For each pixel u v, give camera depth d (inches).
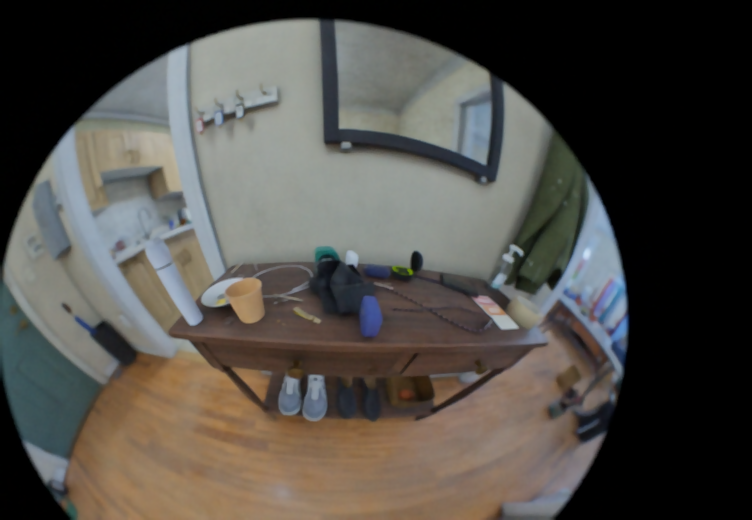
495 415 25.45
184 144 8.04
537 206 5.94
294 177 11.97
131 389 33.57
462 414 28.34
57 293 15.44
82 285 22.38
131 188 31.59
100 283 21.98
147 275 37.57
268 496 20.00
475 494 13.82
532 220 7.24
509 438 19.63
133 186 32.01
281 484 21.94
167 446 24.29
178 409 31.75
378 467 23.53
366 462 24.58
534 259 8.64
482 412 27.21
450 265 16.34
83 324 23.08
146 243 5.59
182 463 22.26
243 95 5.30
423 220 13.37
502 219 10.28
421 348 8.57
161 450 23.19
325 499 19.76
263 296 12.50
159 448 23.41
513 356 9.78
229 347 11.26
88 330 25.04
